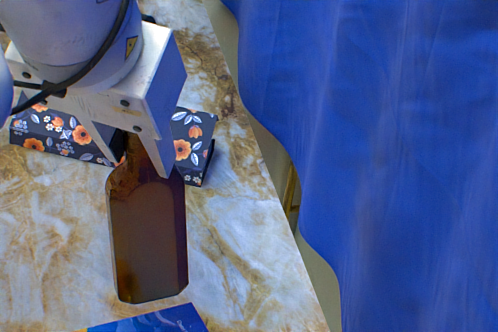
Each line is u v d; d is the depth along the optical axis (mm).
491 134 796
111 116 690
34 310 1066
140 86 646
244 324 1090
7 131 1277
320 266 1388
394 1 967
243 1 1453
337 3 1102
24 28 568
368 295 1016
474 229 812
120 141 819
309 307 1120
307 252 1436
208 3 1722
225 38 1630
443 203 889
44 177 1222
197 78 1413
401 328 985
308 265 1435
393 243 961
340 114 1083
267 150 1448
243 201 1236
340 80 1069
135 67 651
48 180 1219
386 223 966
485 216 788
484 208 792
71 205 1192
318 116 1150
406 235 942
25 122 1246
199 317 1088
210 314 1094
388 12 980
